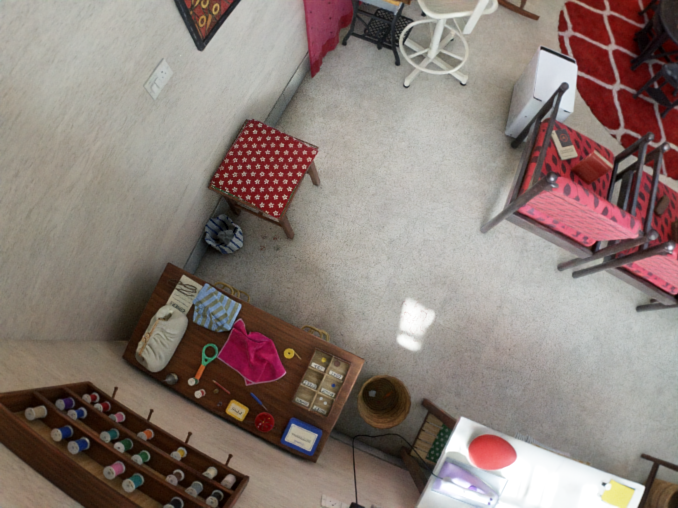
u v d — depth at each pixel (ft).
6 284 3.230
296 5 6.409
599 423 6.880
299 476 4.187
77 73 3.056
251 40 5.669
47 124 3.003
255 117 7.149
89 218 4.123
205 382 4.883
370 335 7.302
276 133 6.427
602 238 5.872
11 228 3.068
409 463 5.951
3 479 1.737
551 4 8.861
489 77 8.354
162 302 5.084
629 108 8.213
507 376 7.117
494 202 7.775
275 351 4.882
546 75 6.660
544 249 7.581
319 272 7.535
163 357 4.717
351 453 6.042
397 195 7.814
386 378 7.009
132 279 5.555
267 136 6.415
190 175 5.913
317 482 4.236
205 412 4.817
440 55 8.467
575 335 7.240
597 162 5.746
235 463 3.756
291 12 6.380
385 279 7.498
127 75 3.685
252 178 6.266
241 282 7.511
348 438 6.773
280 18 6.139
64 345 4.304
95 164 3.854
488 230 7.400
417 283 7.478
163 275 5.154
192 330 5.012
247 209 7.232
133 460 2.467
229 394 4.854
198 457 3.164
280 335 4.994
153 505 2.315
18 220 3.119
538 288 7.432
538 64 6.707
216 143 6.231
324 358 4.912
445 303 7.400
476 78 8.346
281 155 6.346
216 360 4.937
